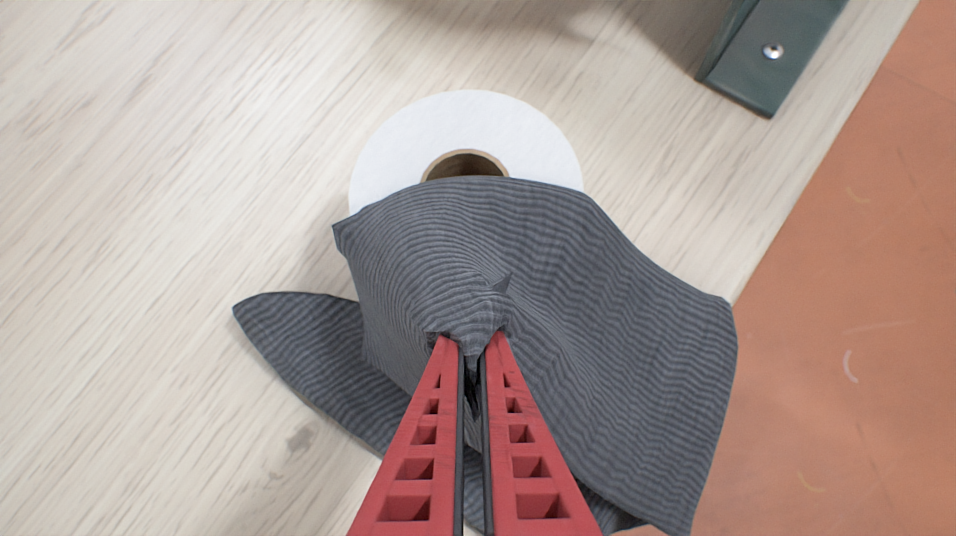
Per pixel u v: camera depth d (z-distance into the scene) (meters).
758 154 0.261
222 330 0.247
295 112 0.275
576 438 0.177
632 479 0.209
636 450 0.210
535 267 0.182
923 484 1.061
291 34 0.287
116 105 0.279
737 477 1.076
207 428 0.236
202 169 0.268
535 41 0.281
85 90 0.282
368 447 0.232
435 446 0.105
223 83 0.280
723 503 1.064
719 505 1.064
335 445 0.232
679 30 0.280
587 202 0.190
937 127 1.255
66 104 0.280
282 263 0.254
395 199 0.185
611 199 0.257
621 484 0.205
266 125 0.273
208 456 0.233
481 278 0.147
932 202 1.209
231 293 0.251
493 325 0.139
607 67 0.275
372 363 0.223
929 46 1.310
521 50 0.280
